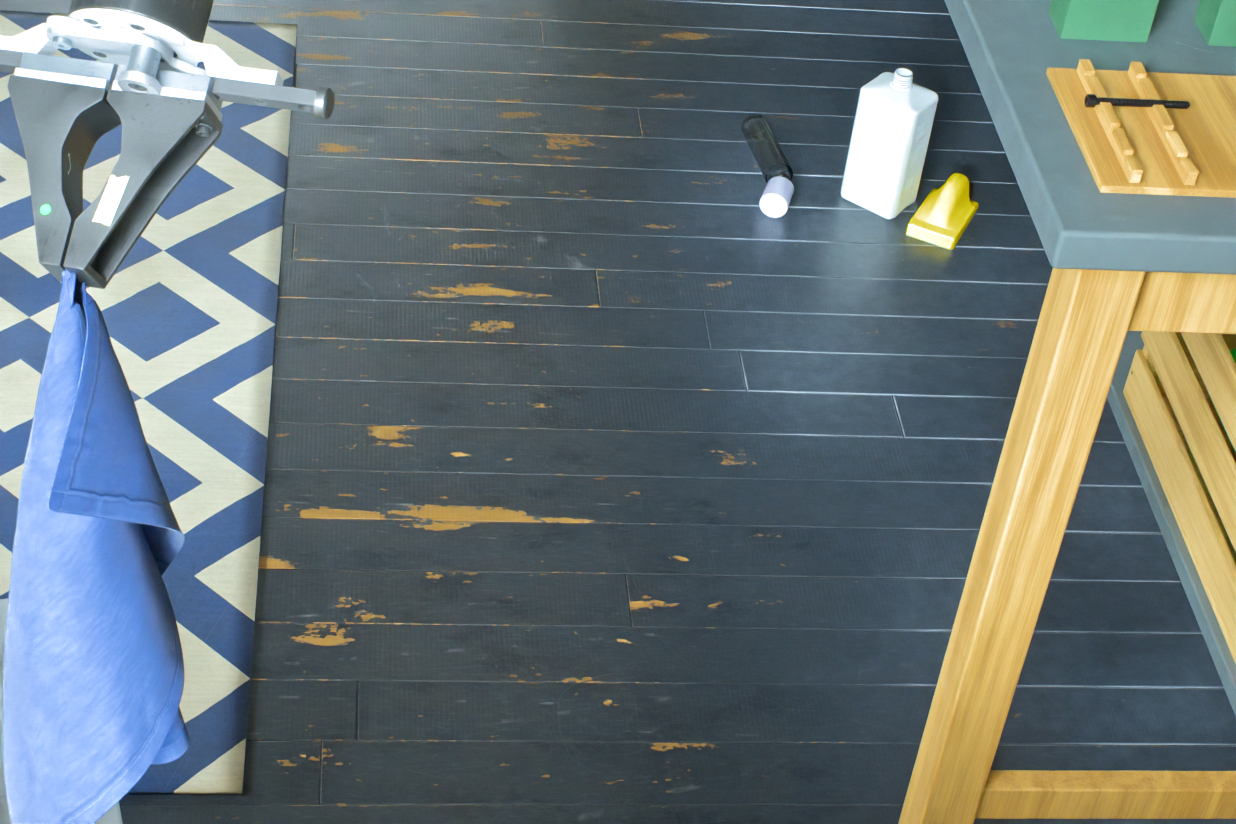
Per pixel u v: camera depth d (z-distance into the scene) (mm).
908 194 2991
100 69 880
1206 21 1673
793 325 2778
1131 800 1910
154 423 2496
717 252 2890
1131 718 2289
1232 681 1993
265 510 2407
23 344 2584
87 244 857
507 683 2239
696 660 2292
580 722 2206
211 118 878
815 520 2486
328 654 2245
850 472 2560
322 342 2653
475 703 2212
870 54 3354
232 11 3261
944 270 2910
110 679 956
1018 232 3002
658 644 2305
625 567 2393
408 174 2962
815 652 2319
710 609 2355
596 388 2636
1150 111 1559
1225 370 2050
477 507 2446
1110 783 1905
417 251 2823
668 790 2147
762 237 2929
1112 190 1484
